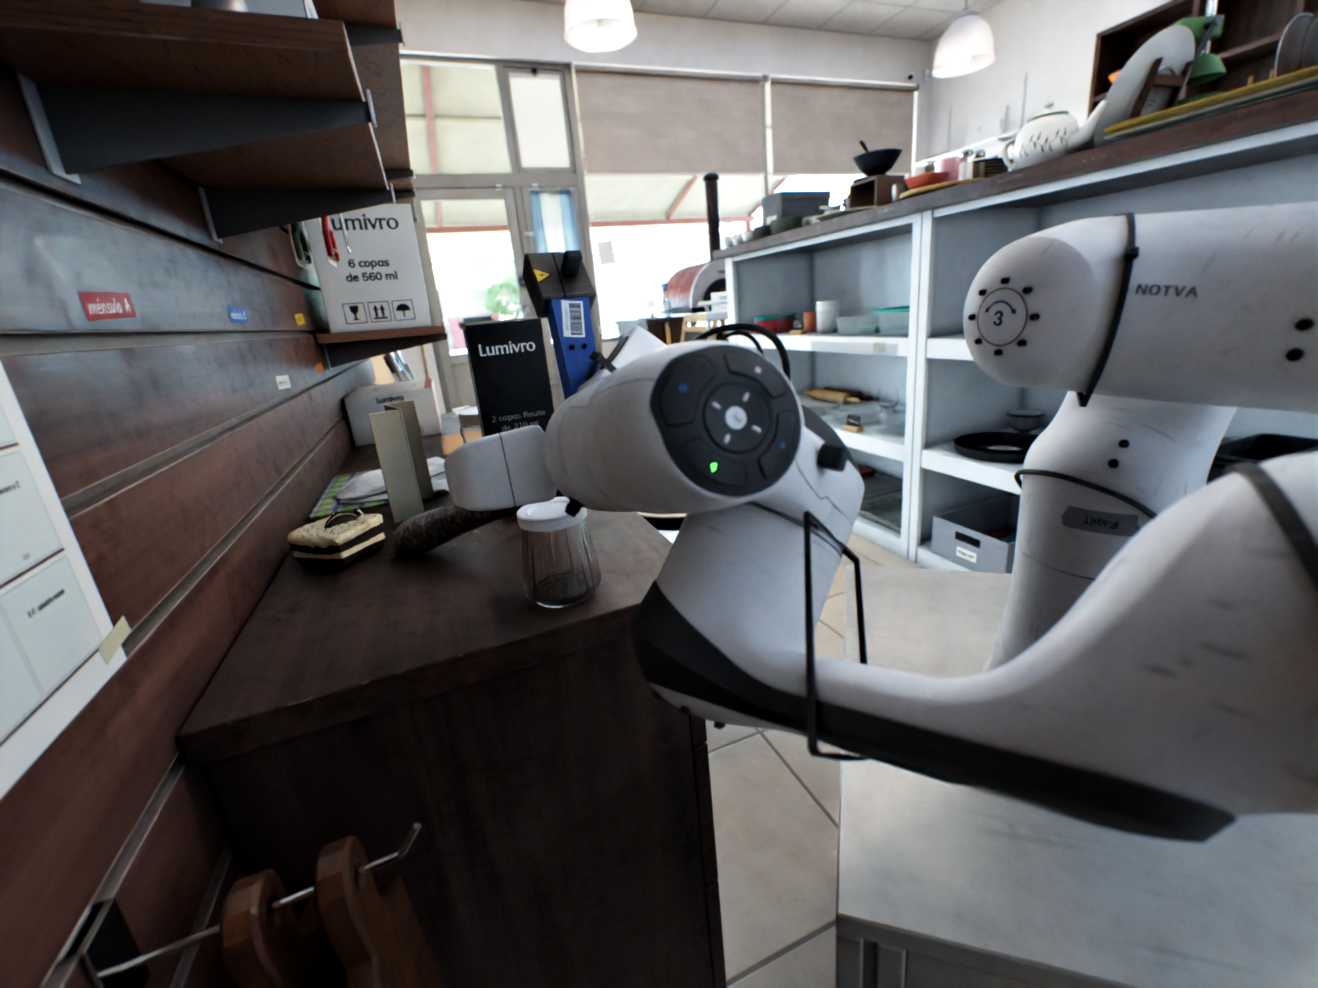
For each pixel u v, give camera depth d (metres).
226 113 0.418
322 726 0.425
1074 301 0.324
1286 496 0.165
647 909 0.622
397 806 0.480
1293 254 0.281
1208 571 0.169
